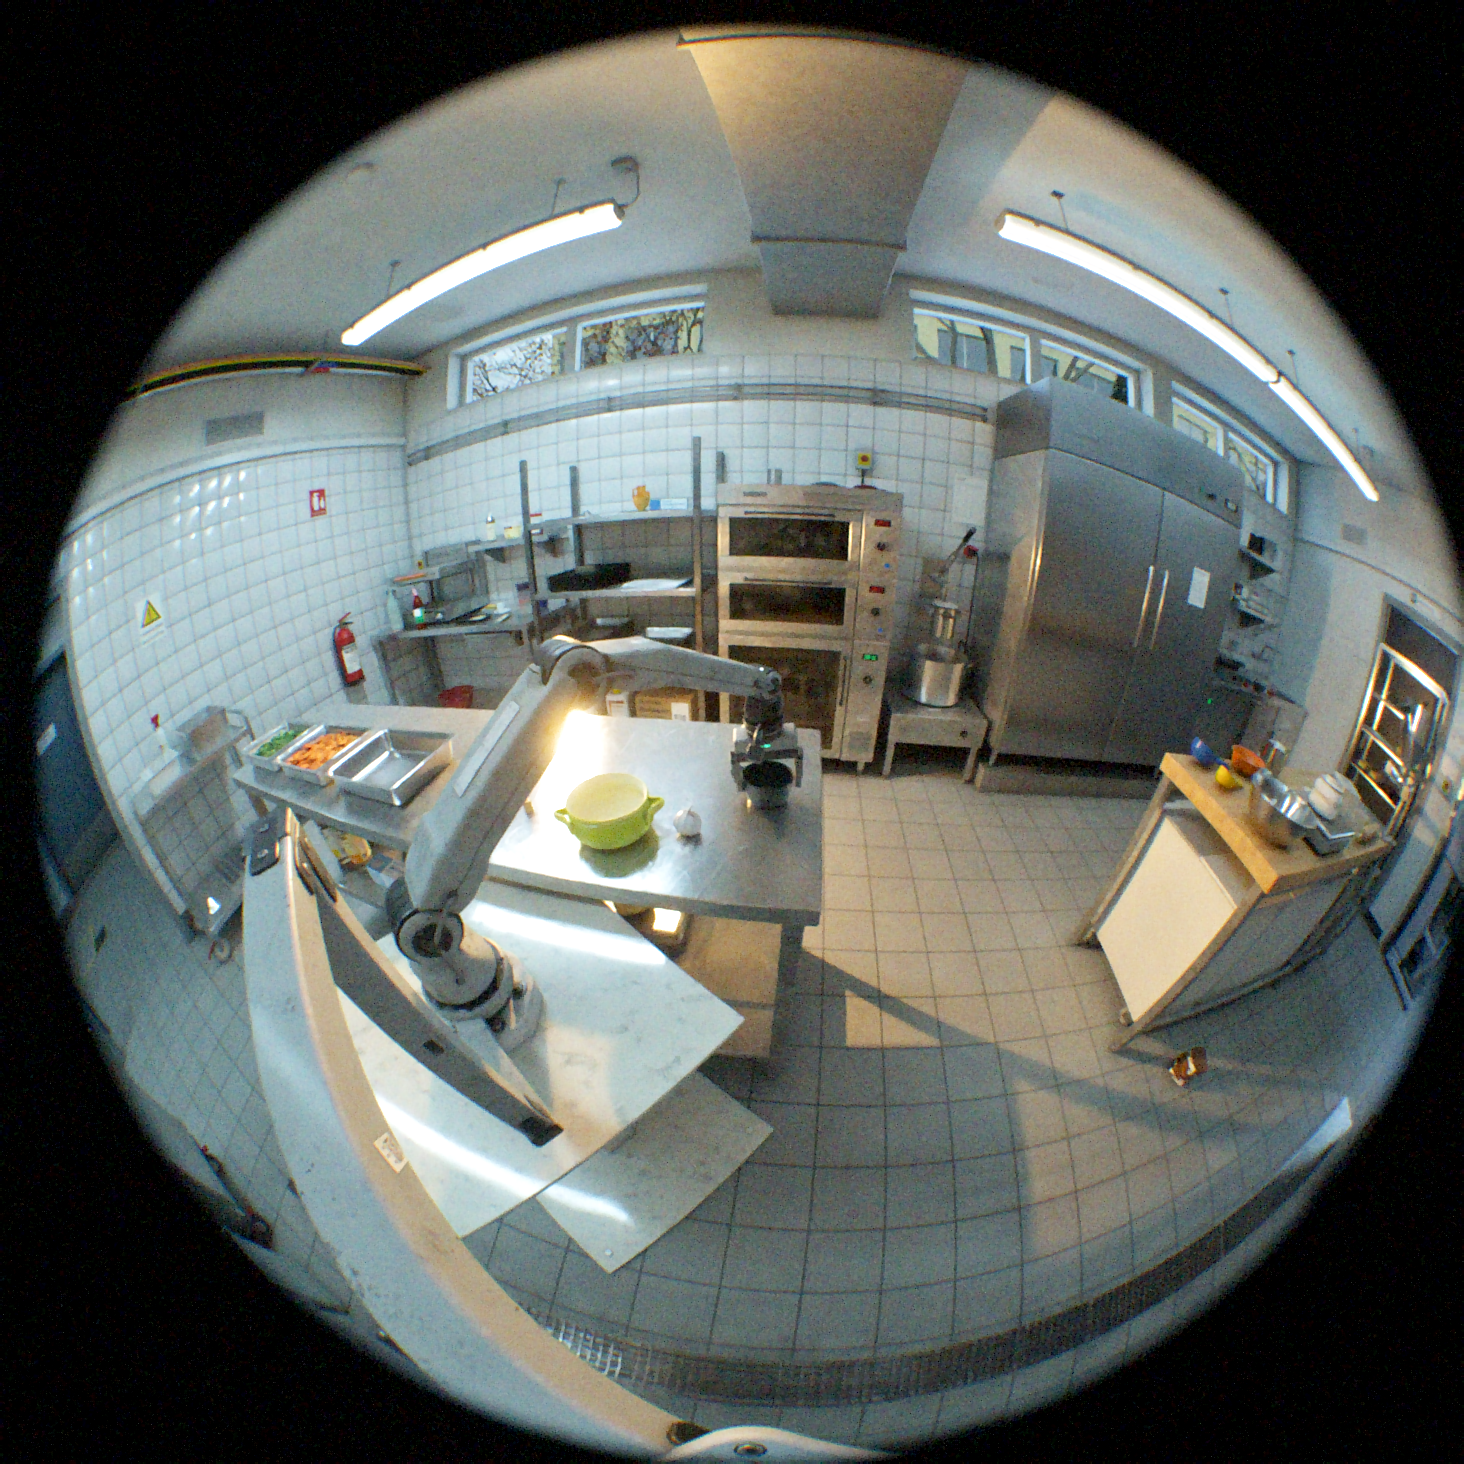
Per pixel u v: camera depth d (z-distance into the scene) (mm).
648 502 2282
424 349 1783
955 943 1525
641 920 990
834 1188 784
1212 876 806
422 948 369
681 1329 381
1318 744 1594
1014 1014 1219
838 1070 1118
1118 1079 889
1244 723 1917
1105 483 1446
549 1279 452
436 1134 321
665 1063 481
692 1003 566
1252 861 622
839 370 1943
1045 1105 896
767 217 839
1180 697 1870
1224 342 523
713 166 667
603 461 2341
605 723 1171
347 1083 59
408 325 1355
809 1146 904
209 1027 561
